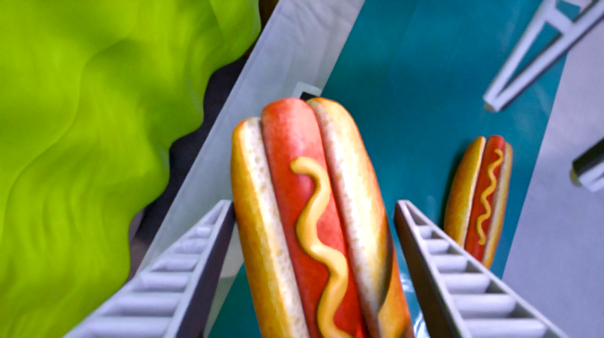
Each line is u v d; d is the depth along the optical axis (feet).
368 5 1.701
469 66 1.598
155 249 1.461
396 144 1.529
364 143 1.533
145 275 0.335
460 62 1.606
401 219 0.434
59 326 1.228
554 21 0.241
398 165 1.506
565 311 1.349
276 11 1.715
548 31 1.629
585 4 1.664
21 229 0.932
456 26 1.656
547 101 1.551
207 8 1.323
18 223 0.925
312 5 1.716
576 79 1.575
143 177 1.338
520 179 1.474
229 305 1.395
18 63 0.760
